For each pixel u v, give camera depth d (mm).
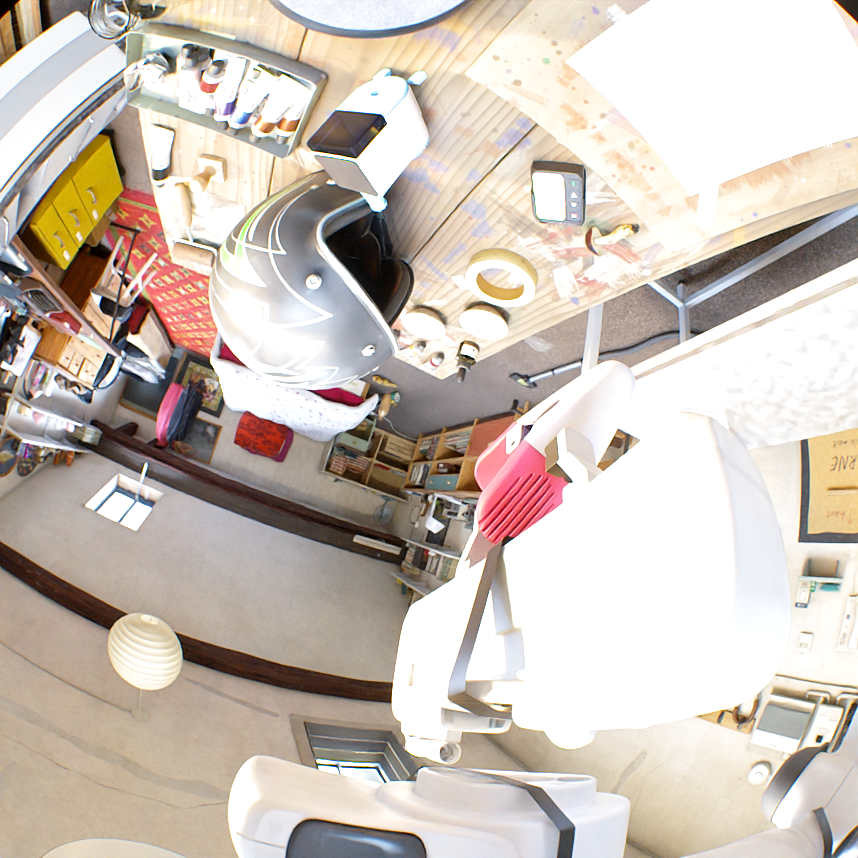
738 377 522
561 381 2273
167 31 134
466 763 1767
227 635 2277
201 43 161
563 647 91
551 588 105
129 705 1121
